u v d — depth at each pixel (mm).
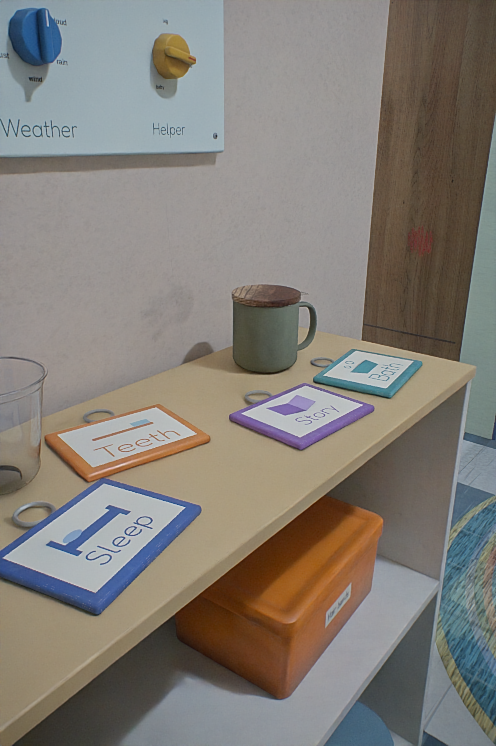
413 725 1066
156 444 602
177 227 795
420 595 924
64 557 444
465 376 813
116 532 471
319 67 954
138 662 803
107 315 738
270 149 907
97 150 660
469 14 2212
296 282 1040
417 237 2538
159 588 427
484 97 2252
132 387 756
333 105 1007
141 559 443
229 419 671
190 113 750
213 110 779
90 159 672
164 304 808
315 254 1066
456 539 1714
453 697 1247
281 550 824
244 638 753
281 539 846
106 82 650
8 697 347
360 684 776
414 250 2561
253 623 735
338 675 788
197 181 805
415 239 2545
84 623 397
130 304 762
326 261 1099
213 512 512
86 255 695
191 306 850
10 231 619
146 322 790
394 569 977
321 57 953
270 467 581
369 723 1018
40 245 648
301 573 782
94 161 676
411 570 976
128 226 733
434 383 781
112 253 723
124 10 648
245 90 837
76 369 720
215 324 898
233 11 788
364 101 1077
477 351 2222
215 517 505
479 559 1638
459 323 2530
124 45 657
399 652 1041
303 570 787
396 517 970
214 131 789
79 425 641
